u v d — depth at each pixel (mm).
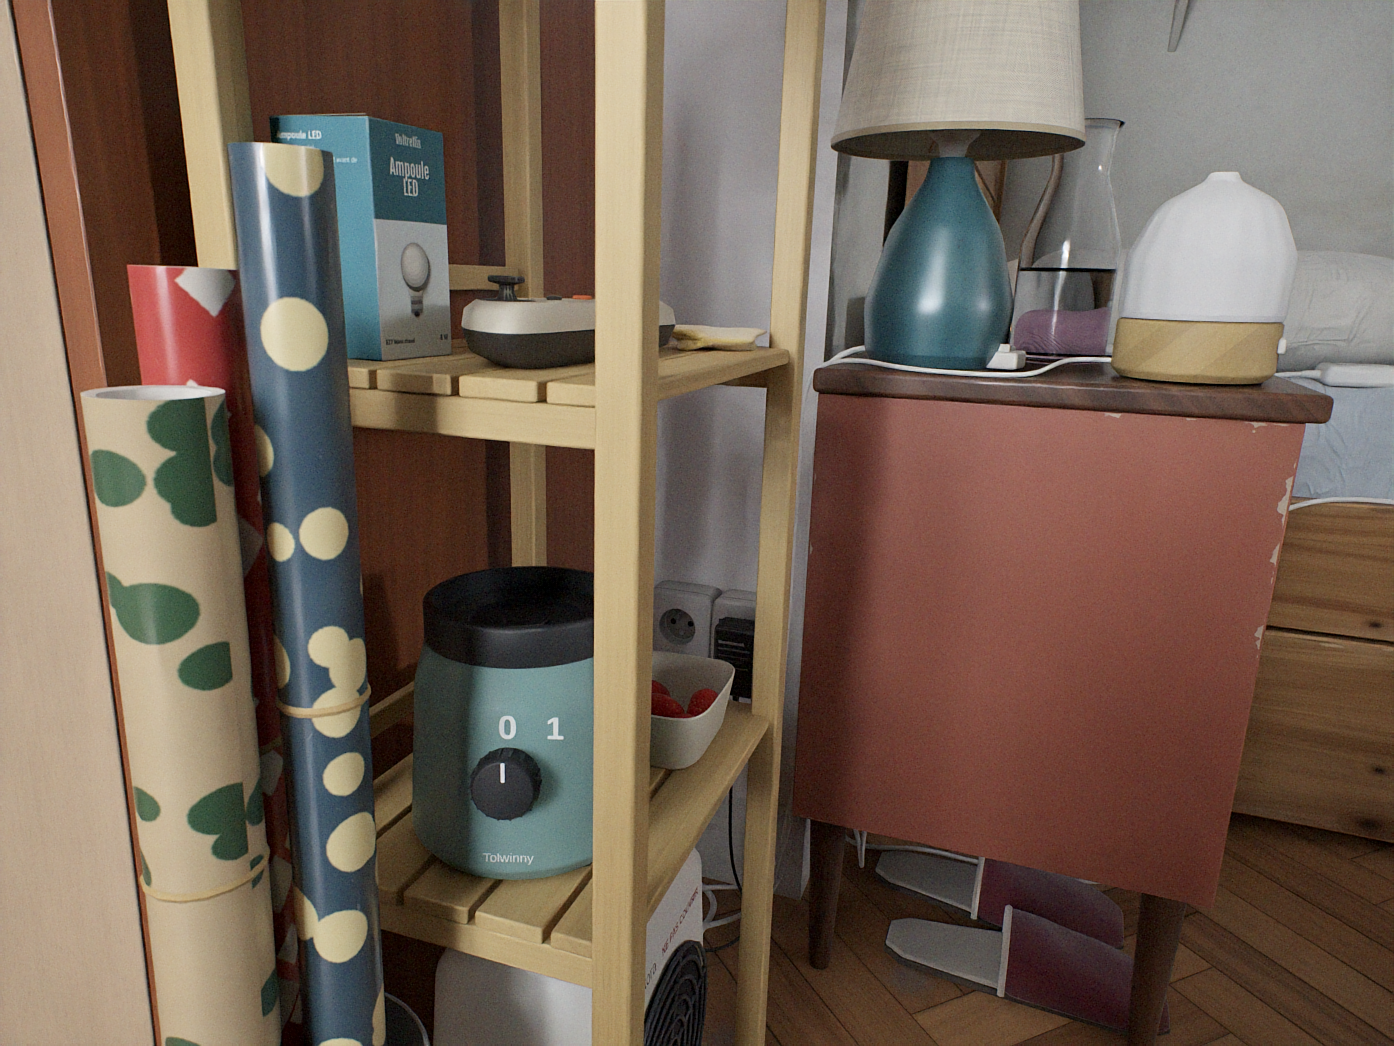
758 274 906
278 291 325
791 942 968
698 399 955
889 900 1038
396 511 608
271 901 409
